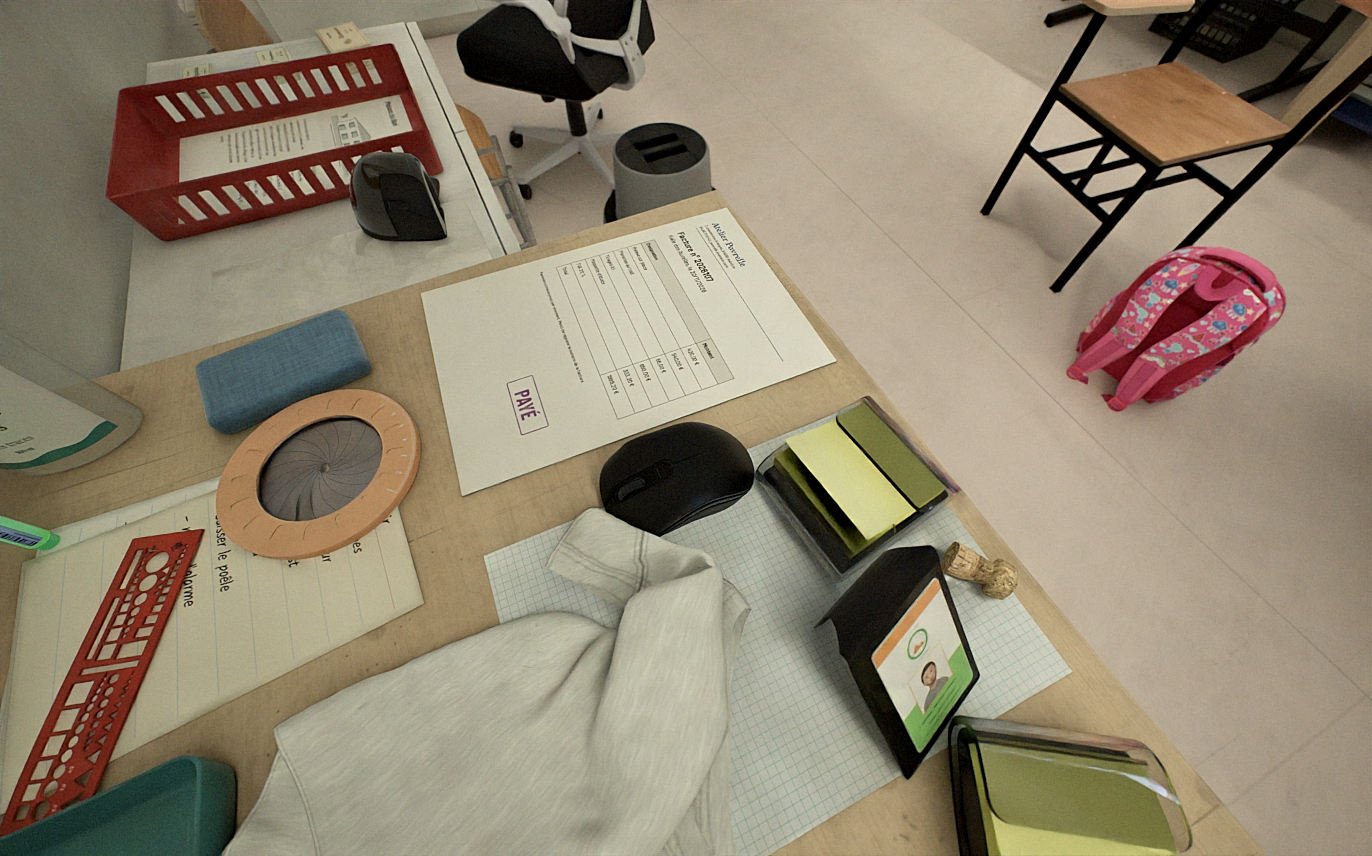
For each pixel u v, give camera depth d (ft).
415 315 1.490
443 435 1.281
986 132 7.212
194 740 0.949
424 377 1.374
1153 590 3.940
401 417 1.275
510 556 1.121
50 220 1.847
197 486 1.210
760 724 0.953
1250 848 0.864
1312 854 3.141
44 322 1.653
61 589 1.089
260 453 1.226
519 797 0.866
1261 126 4.591
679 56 8.381
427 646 1.027
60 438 1.167
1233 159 6.815
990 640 1.027
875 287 5.636
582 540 1.063
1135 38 8.581
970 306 5.488
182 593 1.083
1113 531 4.184
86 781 0.920
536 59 5.269
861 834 0.870
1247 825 3.214
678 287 1.534
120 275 2.047
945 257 5.885
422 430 1.289
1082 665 1.003
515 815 0.852
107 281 1.971
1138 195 4.627
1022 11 9.166
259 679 0.997
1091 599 3.906
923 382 4.971
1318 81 6.577
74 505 1.189
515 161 6.879
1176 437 4.641
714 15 9.163
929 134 7.191
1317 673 3.651
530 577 1.097
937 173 6.718
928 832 0.871
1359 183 6.513
